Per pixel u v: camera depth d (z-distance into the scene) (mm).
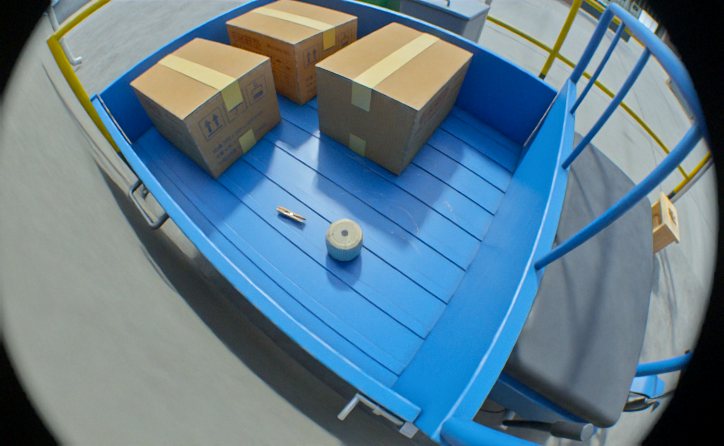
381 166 712
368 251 603
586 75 1145
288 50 650
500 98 713
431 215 649
